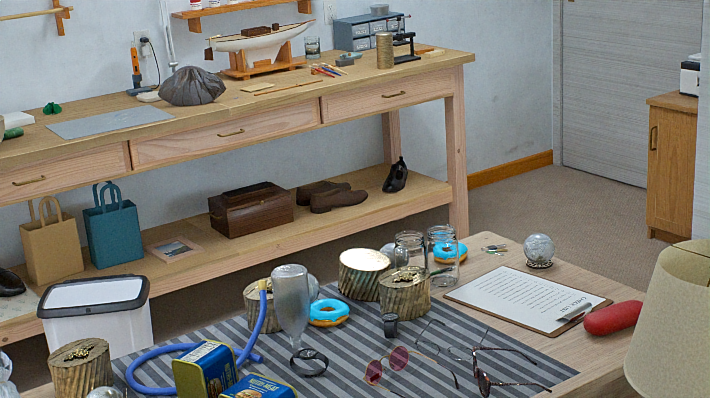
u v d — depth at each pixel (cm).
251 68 400.3
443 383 187.0
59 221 359.2
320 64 412.8
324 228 398.0
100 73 385.9
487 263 239.5
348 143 463.9
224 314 393.6
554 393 180.9
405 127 481.6
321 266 432.9
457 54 411.9
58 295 324.2
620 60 488.4
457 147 425.1
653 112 413.4
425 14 471.6
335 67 404.6
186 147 347.8
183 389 180.6
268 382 175.2
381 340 205.4
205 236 395.6
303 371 193.8
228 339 210.9
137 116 346.8
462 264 240.1
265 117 363.5
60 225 359.8
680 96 412.3
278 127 367.8
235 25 414.7
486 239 254.2
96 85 386.1
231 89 379.0
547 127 539.5
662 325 155.5
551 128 541.5
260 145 436.2
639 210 469.5
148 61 396.2
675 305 153.1
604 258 418.9
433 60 403.7
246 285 419.2
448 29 482.1
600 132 511.8
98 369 190.7
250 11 417.2
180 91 354.7
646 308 160.7
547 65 527.7
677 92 419.0
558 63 523.0
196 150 350.5
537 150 539.4
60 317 311.4
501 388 183.7
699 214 181.3
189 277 367.2
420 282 211.8
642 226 450.0
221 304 402.8
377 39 390.7
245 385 174.8
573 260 419.3
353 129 463.6
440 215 482.6
